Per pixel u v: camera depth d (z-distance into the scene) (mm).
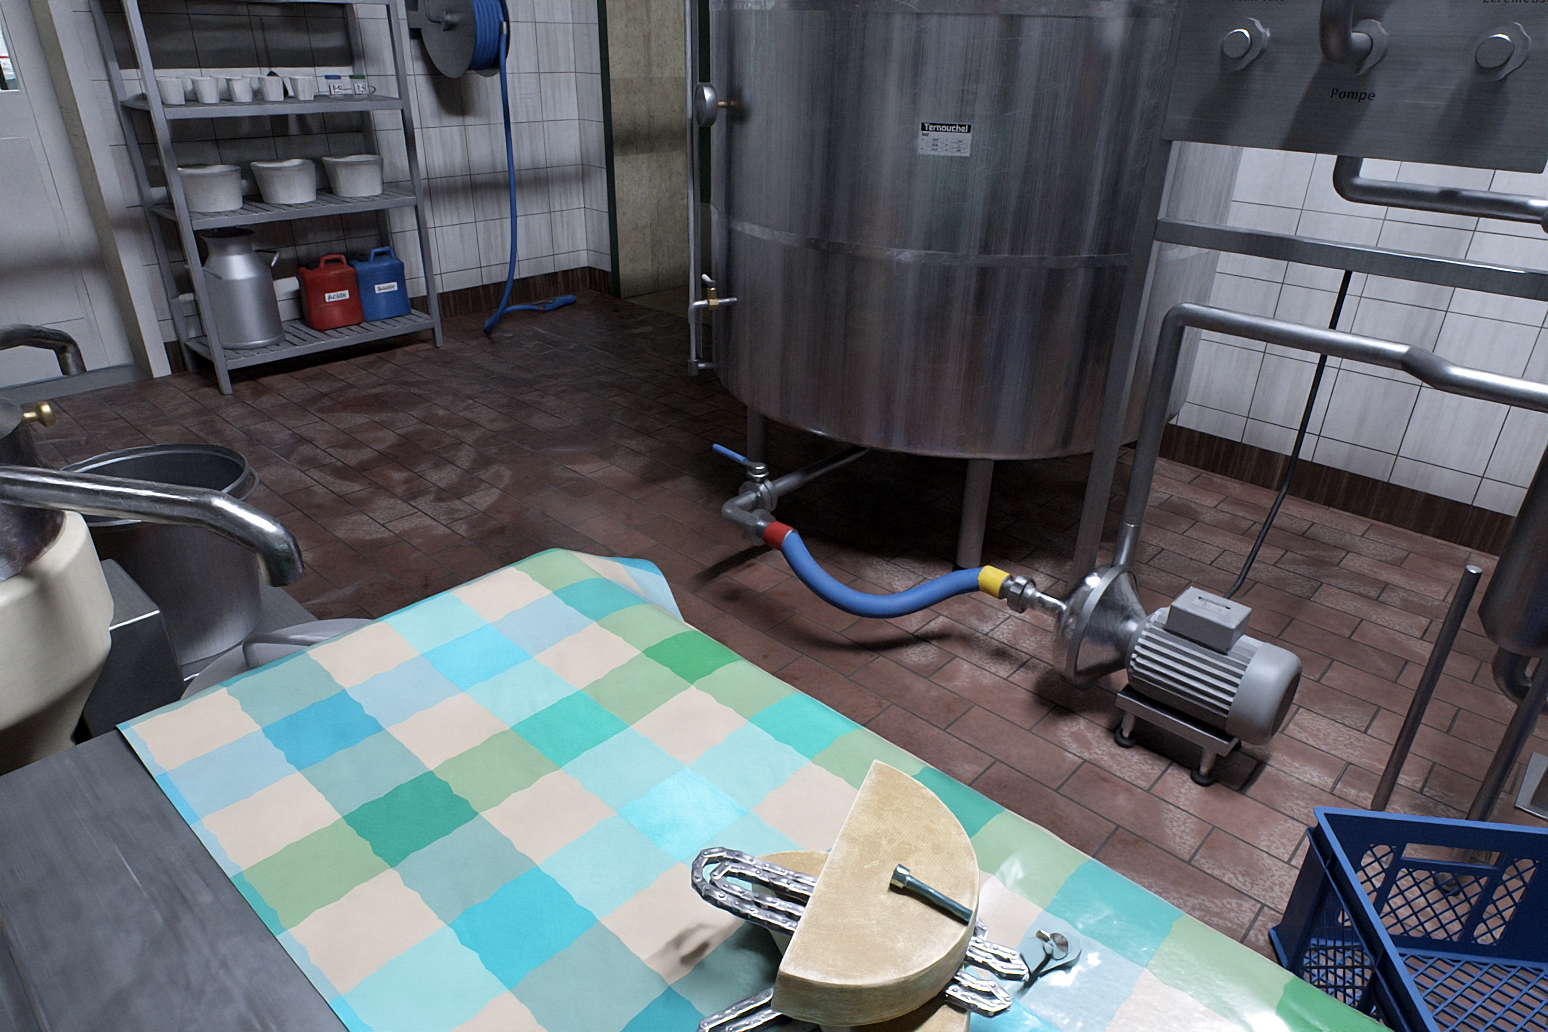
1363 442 2692
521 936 483
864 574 2400
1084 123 1821
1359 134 1563
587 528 2584
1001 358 2023
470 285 4393
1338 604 2324
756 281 2211
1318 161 2550
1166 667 1733
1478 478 2534
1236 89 1662
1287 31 1584
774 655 2083
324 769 586
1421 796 1739
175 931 482
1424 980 1398
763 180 2095
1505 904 1525
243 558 1388
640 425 3254
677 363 3857
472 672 676
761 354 2269
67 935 478
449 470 2895
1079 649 1798
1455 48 1447
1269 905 1512
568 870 521
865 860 437
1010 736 1861
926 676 2028
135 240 3386
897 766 593
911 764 598
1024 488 2875
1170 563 2486
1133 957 475
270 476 2829
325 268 3681
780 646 2113
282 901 499
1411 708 1563
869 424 2148
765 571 2402
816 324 2118
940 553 2506
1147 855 1599
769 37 1959
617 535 2553
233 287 3401
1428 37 1464
